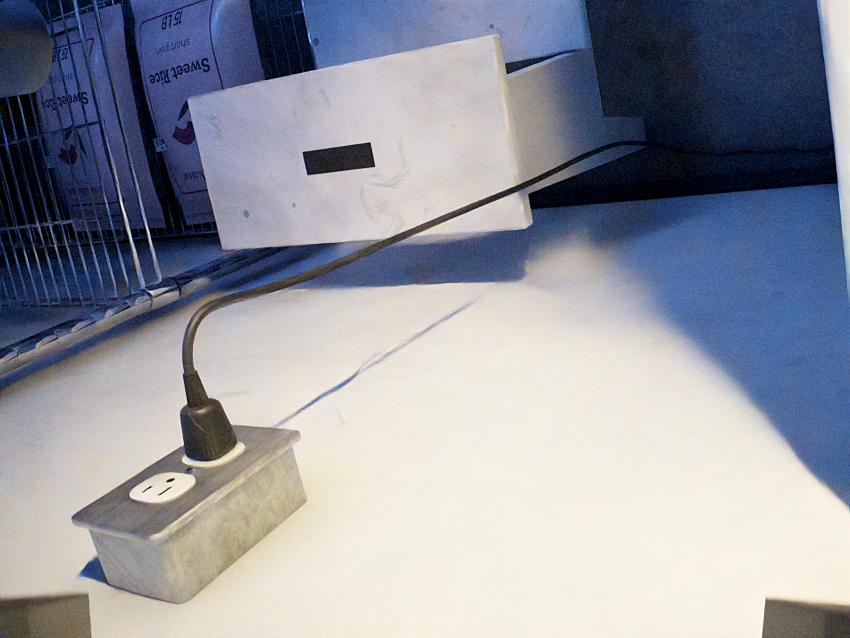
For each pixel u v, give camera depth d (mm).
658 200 1129
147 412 647
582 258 898
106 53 904
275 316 878
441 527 415
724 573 338
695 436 464
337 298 909
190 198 1342
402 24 1068
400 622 342
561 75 946
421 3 1050
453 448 503
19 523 478
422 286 898
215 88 1229
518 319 730
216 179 932
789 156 1151
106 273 1318
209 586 388
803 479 397
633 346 619
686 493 407
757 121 1158
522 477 453
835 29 302
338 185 861
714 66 1164
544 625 326
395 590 366
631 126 1167
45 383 766
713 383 529
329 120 846
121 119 919
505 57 1021
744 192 1082
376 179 839
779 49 1122
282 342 780
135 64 1401
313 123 855
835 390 485
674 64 1187
